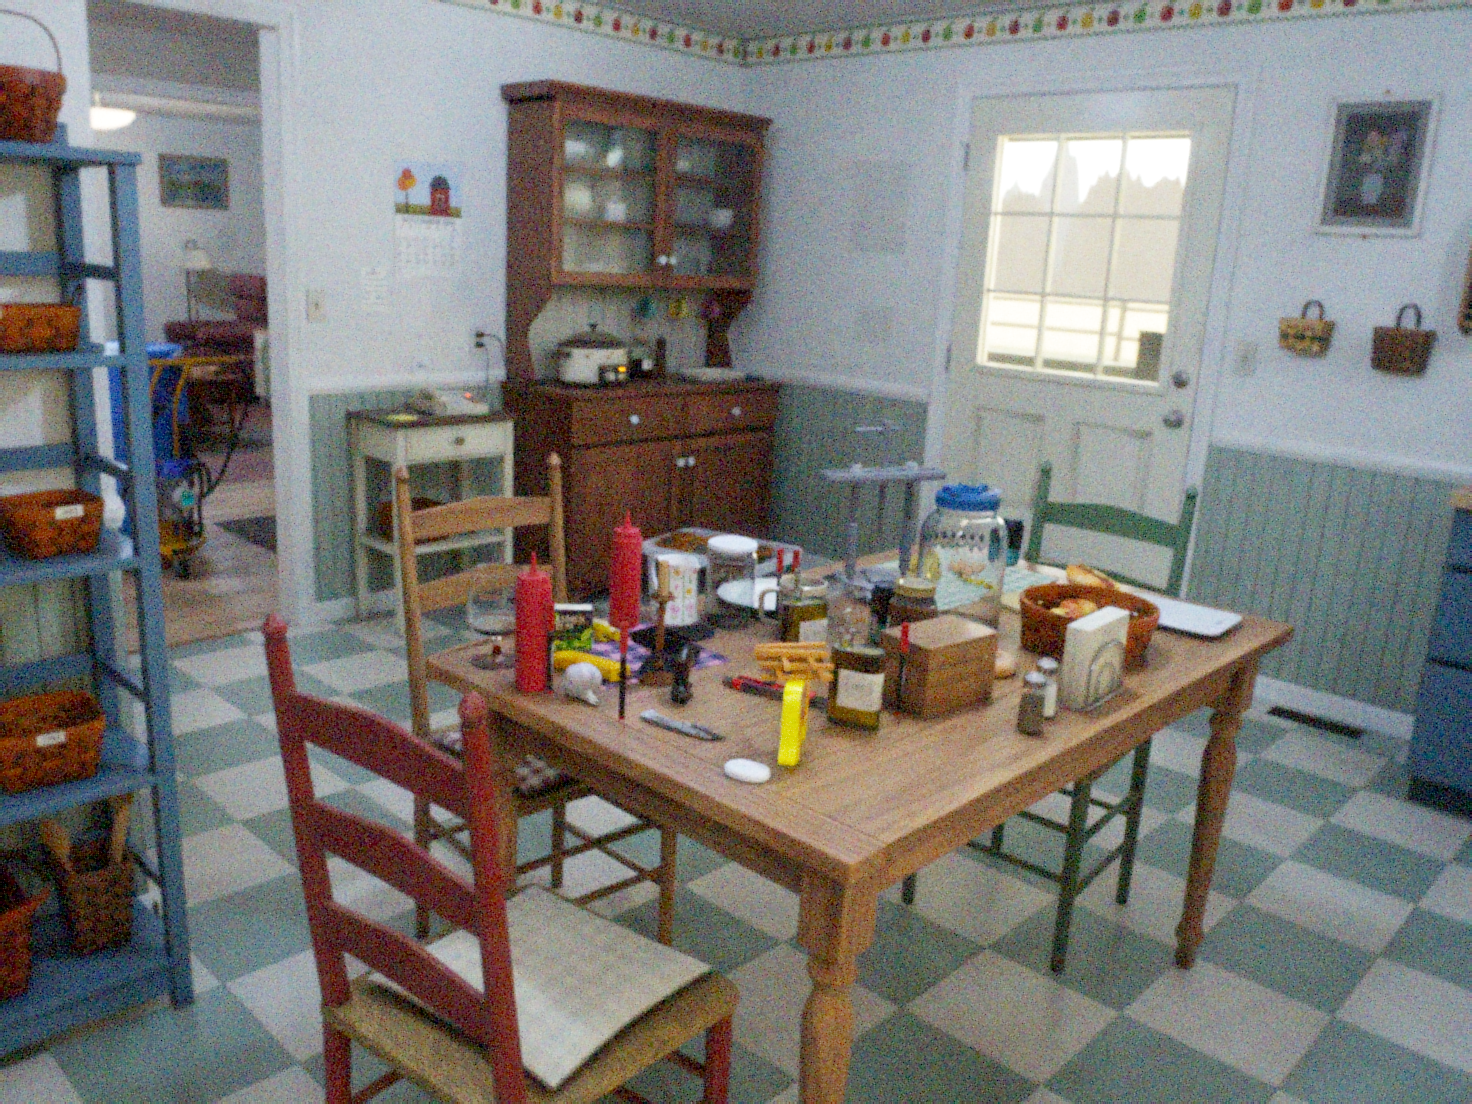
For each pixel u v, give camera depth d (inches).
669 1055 63.61
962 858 112.42
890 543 201.21
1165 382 163.58
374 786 120.55
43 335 70.95
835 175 198.20
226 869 103.00
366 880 102.67
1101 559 174.59
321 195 158.01
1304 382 151.18
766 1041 84.36
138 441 73.96
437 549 167.38
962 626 70.68
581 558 181.74
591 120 173.29
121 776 78.71
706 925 98.79
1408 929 103.21
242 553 205.23
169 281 415.05
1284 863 114.33
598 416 177.97
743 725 64.89
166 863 80.92
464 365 179.92
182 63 233.04
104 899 81.65
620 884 88.86
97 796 76.56
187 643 158.83
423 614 177.17
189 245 417.47
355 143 159.94
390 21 159.85
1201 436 161.06
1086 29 164.41
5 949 75.37
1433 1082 82.84
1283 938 100.97
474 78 170.98
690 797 57.07
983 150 178.39
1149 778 132.60
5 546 75.00
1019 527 101.70
